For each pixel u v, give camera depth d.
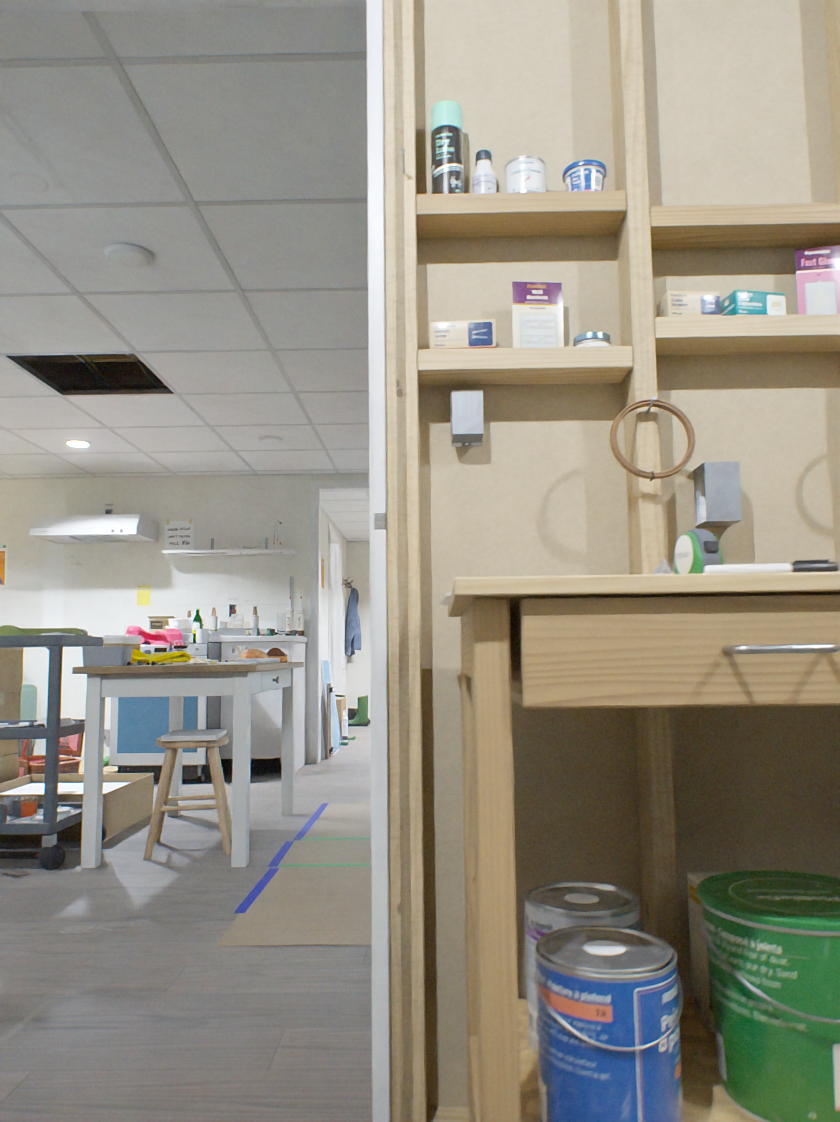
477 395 1.452
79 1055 1.650
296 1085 1.525
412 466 1.403
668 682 0.859
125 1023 1.792
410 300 1.434
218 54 1.900
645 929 1.388
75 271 2.957
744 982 0.954
